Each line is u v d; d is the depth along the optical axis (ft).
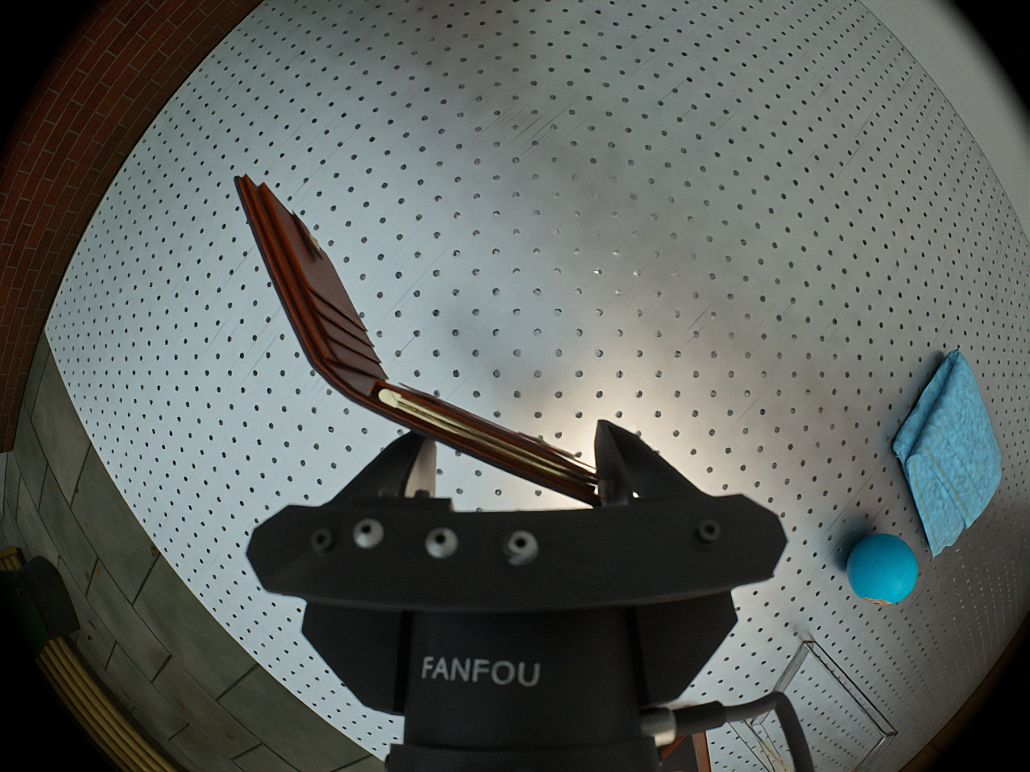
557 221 1.195
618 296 1.198
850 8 1.085
